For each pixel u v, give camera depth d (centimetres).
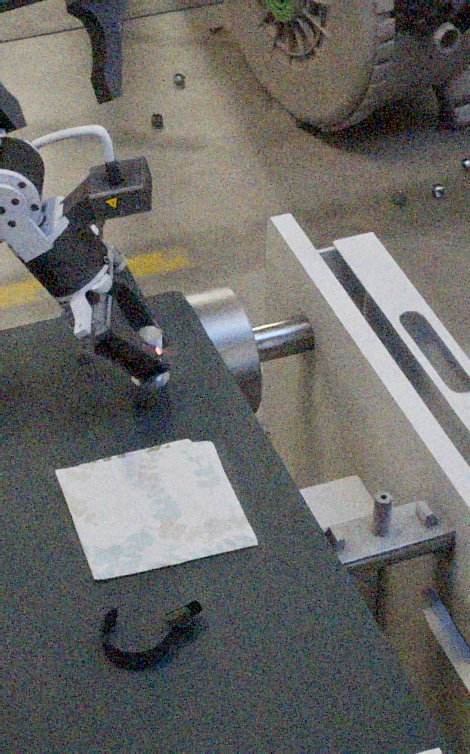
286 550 120.5
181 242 292.1
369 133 319.0
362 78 293.8
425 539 126.6
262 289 282.0
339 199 302.2
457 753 138.1
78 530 121.5
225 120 322.3
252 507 123.8
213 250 290.4
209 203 301.2
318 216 298.2
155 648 111.3
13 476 126.2
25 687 111.0
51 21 351.6
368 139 317.4
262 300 279.7
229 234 294.0
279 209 299.8
